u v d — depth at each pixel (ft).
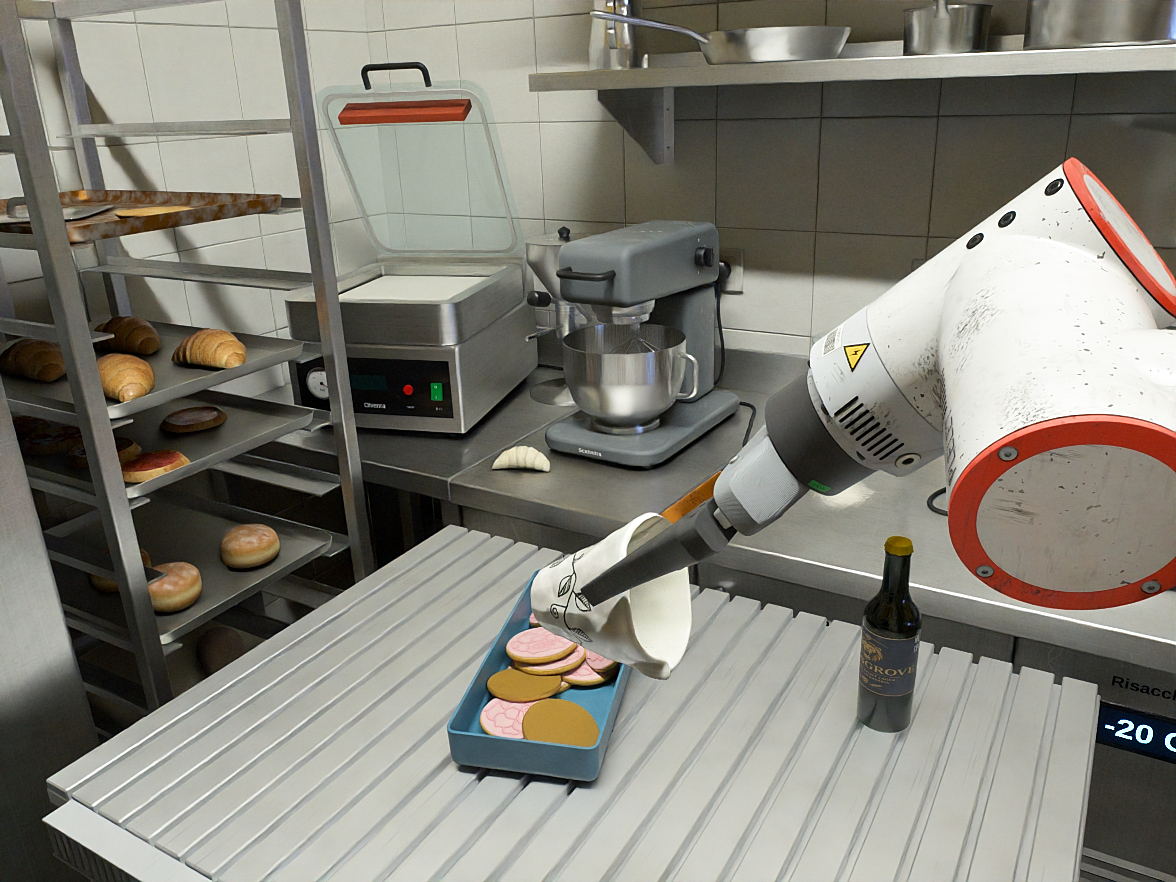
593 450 4.976
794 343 5.892
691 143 5.818
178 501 5.387
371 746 3.067
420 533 7.951
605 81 4.987
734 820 2.669
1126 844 3.681
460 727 2.960
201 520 5.167
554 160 6.361
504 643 3.380
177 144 5.640
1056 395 0.930
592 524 4.462
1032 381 0.966
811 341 5.830
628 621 1.722
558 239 5.765
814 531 4.178
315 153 4.148
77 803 2.838
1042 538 0.979
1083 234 1.156
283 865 2.595
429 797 2.801
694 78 4.731
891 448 1.383
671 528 1.534
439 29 6.498
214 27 5.737
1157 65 3.731
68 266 3.247
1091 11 3.826
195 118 5.718
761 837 2.605
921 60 4.168
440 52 6.554
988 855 2.513
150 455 4.102
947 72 4.130
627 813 2.711
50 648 3.207
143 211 3.860
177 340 4.807
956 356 1.130
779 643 3.506
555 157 6.349
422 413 5.394
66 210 4.338
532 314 6.432
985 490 0.962
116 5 4.408
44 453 4.236
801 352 5.887
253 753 3.017
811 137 5.429
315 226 4.224
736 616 3.695
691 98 5.725
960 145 5.036
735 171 5.731
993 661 3.347
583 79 5.049
